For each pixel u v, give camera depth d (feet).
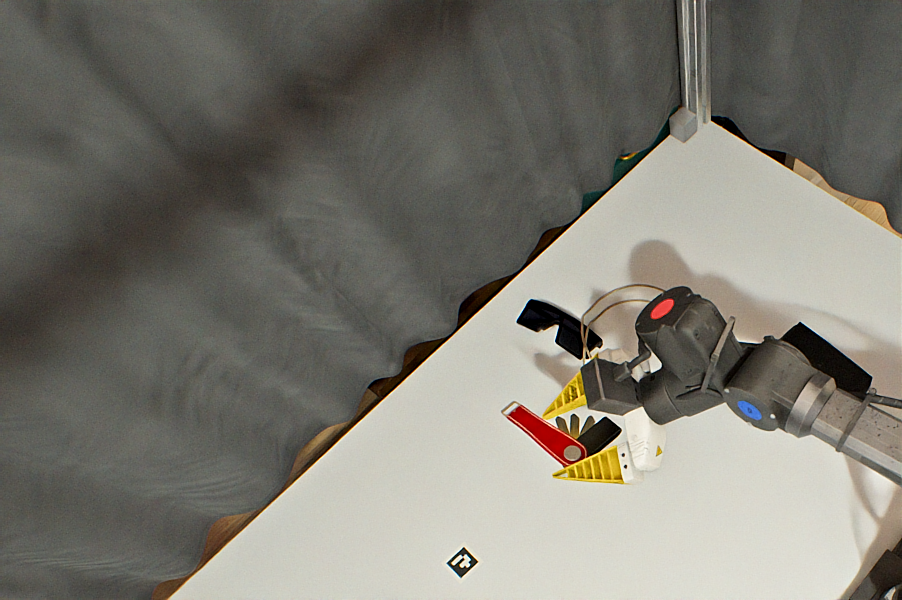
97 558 2.439
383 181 2.462
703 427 3.053
